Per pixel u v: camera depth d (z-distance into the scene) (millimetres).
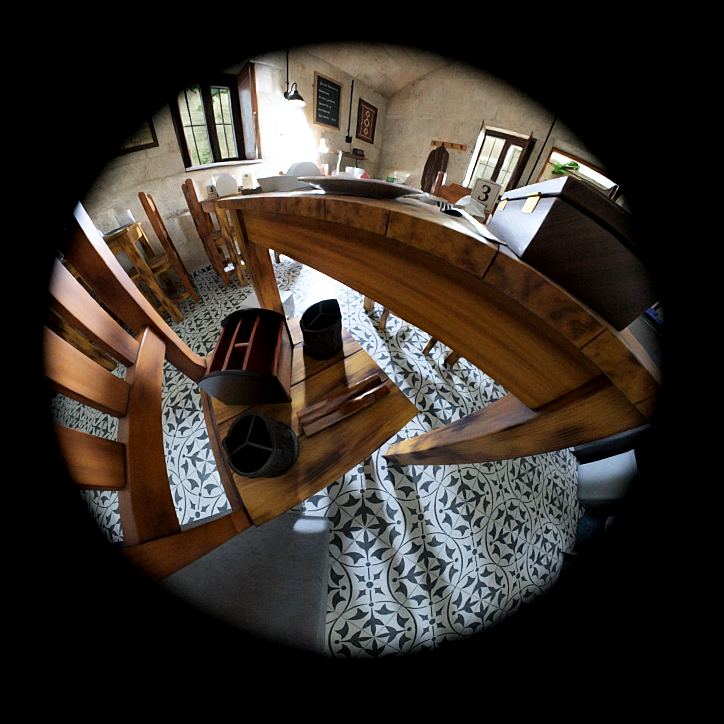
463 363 982
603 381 58
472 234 80
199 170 789
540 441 116
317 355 365
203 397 302
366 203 102
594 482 358
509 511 450
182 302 1127
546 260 58
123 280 127
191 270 1310
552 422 99
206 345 878
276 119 850
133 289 148
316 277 1449
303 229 199
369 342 1014
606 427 59
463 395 837
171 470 443
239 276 1200
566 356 80
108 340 99
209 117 603
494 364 134
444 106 964
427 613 224
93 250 74
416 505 507
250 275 438
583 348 54
